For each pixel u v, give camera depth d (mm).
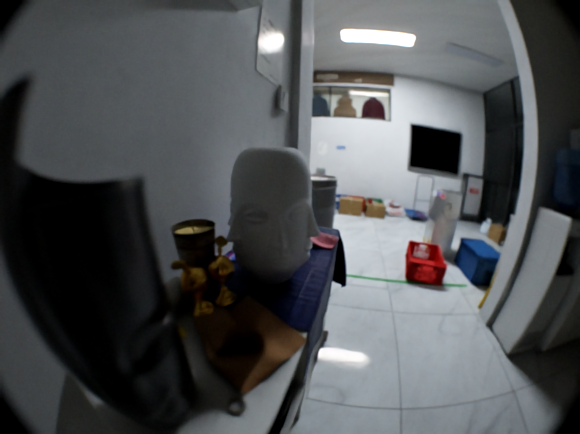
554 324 412
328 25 2249
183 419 115
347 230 3103
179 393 111
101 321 64
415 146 3892
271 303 348
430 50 2251
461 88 3141
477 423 325
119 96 196
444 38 1768
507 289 847
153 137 280
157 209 315
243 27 427
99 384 57
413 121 3814
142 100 238
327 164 4698
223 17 340
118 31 144
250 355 198
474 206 3564
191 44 291
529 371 394
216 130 442
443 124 3578
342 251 755
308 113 1091
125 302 79
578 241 348
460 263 1831
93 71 140
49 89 90
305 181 354
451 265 1920
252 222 341
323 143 4597
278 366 219
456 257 1953
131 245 87
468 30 1323
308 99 1059
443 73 2875
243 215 349
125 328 77
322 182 1936
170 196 342
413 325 1151
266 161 321
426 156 3861
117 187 77
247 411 151
